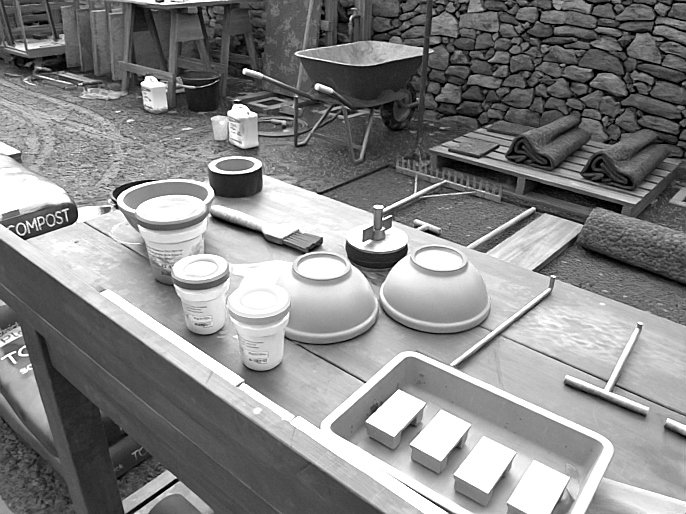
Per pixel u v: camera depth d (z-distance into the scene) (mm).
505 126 3930
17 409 1456
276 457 482
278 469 487
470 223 2988
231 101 4895
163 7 4431
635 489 540
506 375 685
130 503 1246
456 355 716
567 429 558
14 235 773
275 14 4941
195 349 607
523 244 2711
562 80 3874
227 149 3900
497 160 3409
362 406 593
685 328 774
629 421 621
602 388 667
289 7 4828
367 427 600
